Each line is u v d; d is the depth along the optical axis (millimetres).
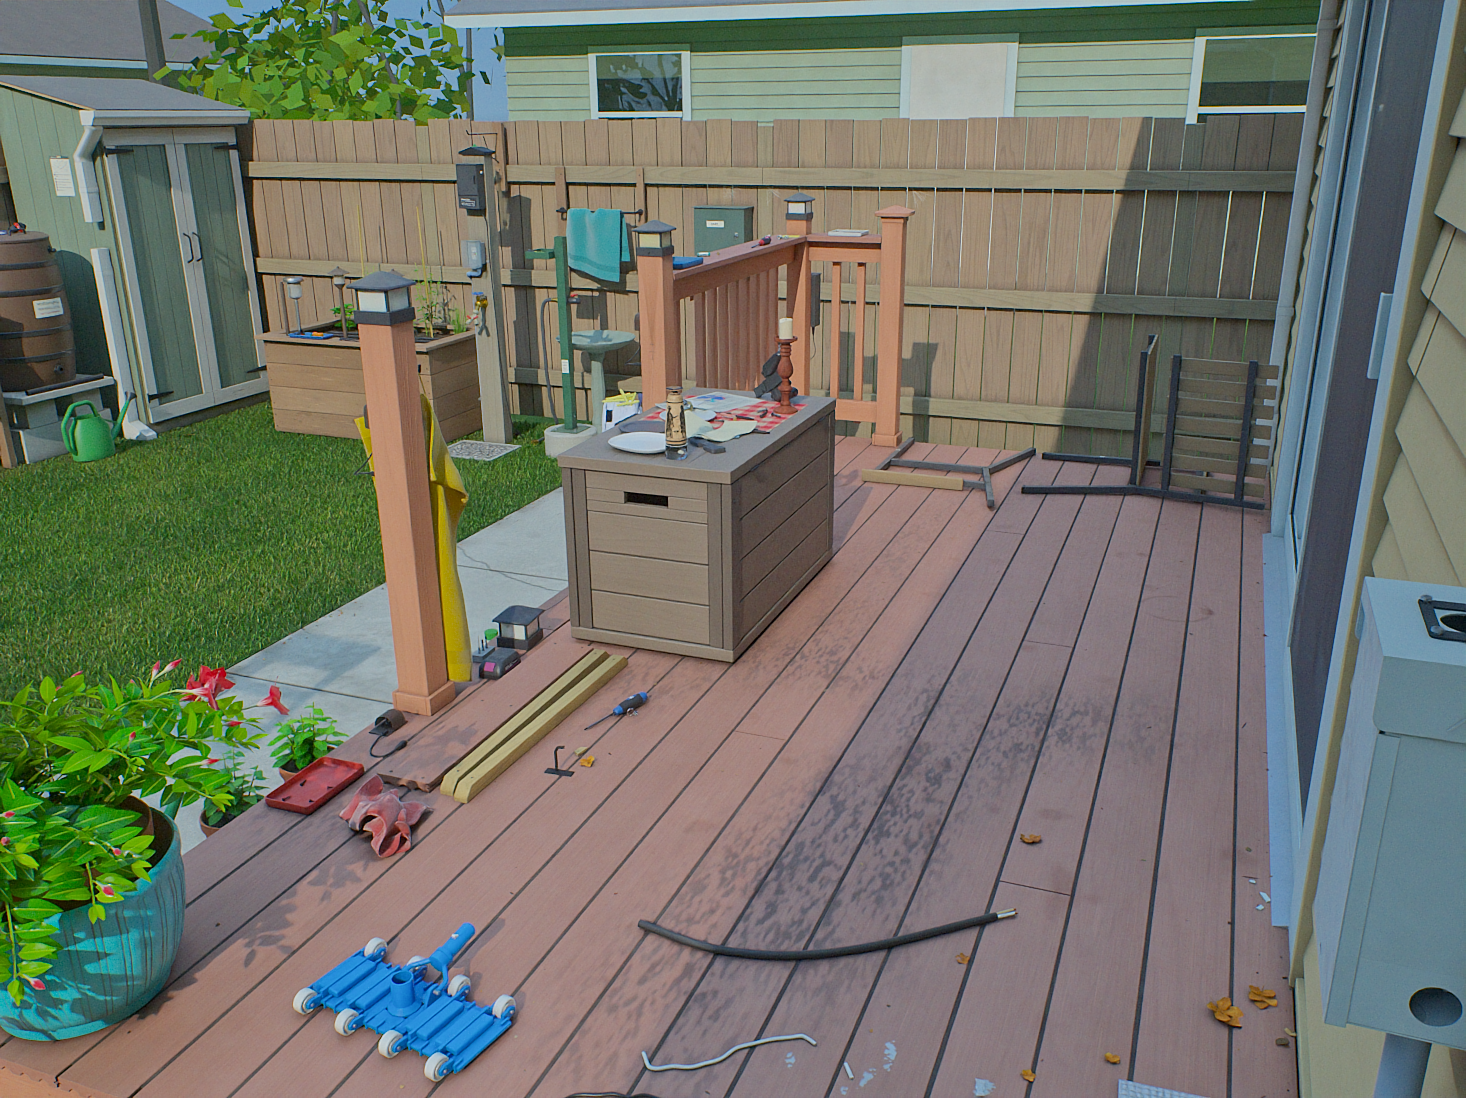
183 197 7534
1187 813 2671
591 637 3522
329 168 7734
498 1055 2000
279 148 7867
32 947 1760
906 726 3053
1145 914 2337
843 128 6558
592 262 7159
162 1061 1995
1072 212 6280
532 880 2455
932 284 6648
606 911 2356
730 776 2830
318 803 2708
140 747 1993
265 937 2291
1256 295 6096
